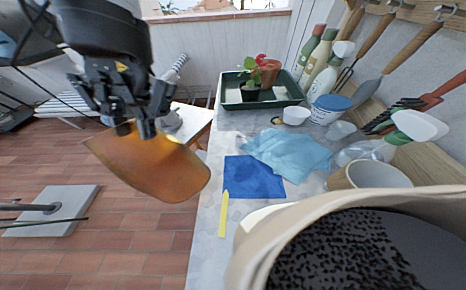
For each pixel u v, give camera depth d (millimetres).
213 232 285
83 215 1066
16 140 1683
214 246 270
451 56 296
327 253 141
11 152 1552
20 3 148
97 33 121
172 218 1020
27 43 231
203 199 330
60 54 265
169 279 805
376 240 144
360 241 144
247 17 1146
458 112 290
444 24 275
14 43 222
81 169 1351
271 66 615
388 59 420
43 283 821
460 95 286
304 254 140
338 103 409
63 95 1661
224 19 1170
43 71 267
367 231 149
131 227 994
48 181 1281
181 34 1268
